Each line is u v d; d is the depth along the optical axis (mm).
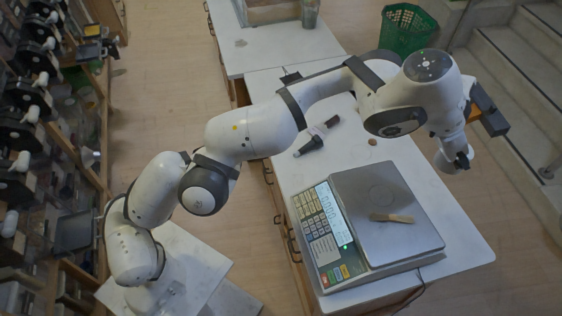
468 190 2100
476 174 2181
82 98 2445
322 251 926
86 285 1523
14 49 1304
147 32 3354
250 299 1672
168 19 3521
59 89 2474
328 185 1018
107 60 2819
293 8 1845
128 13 3610
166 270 961
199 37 3288
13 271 1051
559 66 2304
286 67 1590
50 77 1423
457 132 622
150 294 969
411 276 943
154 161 682
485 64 2620
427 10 2861
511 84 2389
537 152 2068
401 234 884
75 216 1314
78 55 2036
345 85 648
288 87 639
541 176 1946
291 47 1701
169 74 2901
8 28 1273
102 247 1693
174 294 1028
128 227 793
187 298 1049
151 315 1007
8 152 1074
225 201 642
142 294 969
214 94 2723
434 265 963
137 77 2877
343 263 883
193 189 605
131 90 2763
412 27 2969
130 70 2942
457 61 2696
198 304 1038
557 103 2097
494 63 2526
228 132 605
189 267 1114
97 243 1685
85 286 1528
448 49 2727
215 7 1982
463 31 2707
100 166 2032
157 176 671
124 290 1067
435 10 2746
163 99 2687
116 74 2906
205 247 1159
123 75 2896
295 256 1522
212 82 2825
